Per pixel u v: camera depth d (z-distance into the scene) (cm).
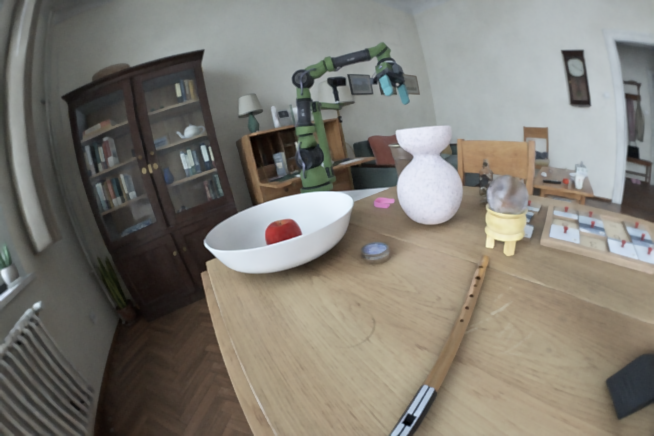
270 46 189.2
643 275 13.5
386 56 65.7
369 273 36.0
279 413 17.2
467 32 231.1
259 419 18.4
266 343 26.1
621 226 23.9
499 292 24.6
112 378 94.1
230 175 203.8
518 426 10.3
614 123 121.8
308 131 83.0
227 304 35.1
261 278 41.1
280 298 34.4
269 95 204.3
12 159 45.8
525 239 32.5
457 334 19.7
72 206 119.3
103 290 145.6
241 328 29.3
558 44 137.8
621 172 133.4
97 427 56.4
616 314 12.8
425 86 324.5
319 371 21.2
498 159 81.4
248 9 163.2
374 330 25.1
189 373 103.4
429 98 335.0
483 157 87.1
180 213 153.7
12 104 34.4
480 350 18.5
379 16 246.8
